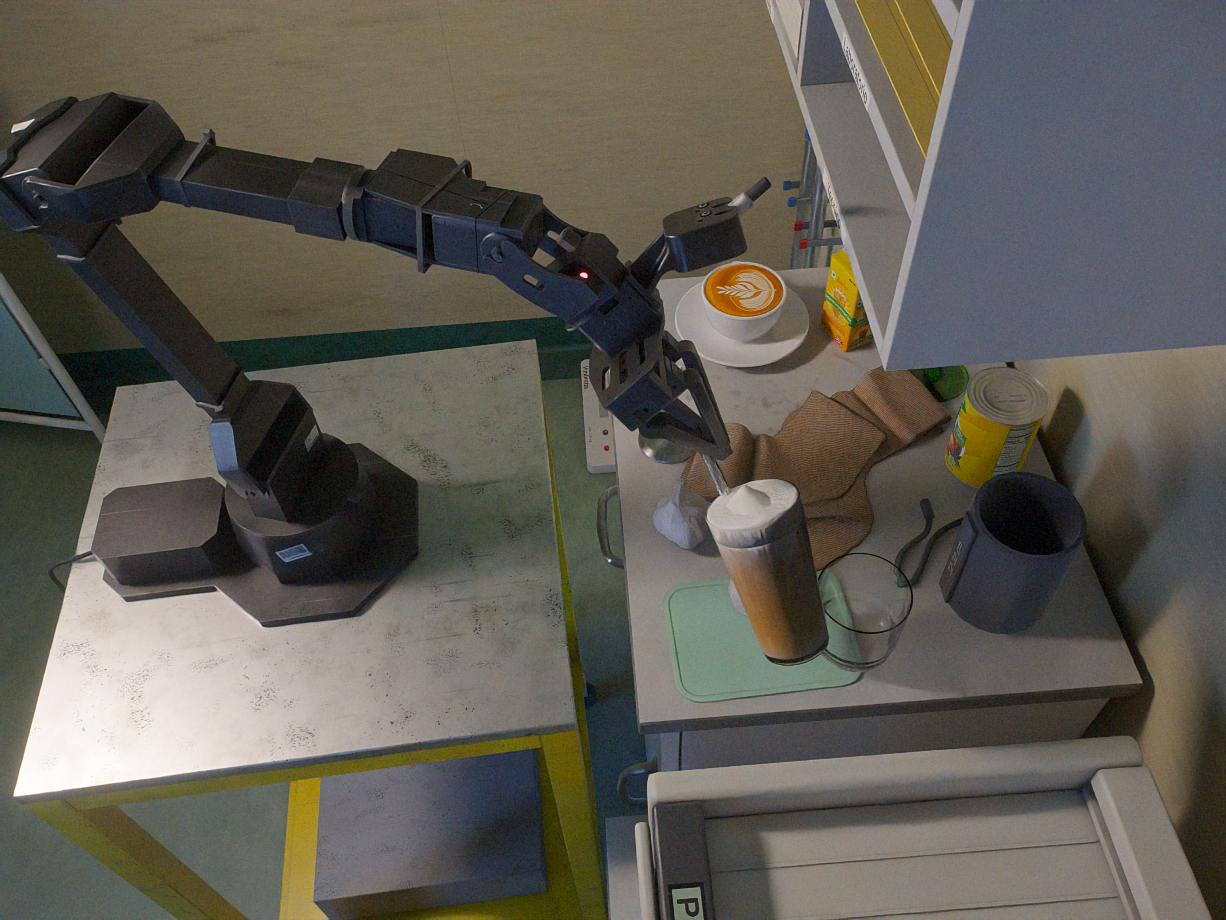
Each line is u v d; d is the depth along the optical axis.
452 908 1.454
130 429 1.107
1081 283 0.533
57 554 2.139
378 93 1.910
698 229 0.622
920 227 0.496
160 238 2.133
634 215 2.167
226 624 0.949
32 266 2.168
